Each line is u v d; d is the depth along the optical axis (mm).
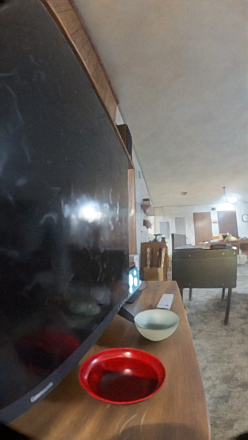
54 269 158
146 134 2054
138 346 275
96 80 863
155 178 3686
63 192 189
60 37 111
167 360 212
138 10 358
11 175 106
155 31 570
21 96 97
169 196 5202
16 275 103
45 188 154
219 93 1155
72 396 98
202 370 501
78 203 227
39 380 71
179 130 1923
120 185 480
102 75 976
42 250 143
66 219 194
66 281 178
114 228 398
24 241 120
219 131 1817
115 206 417
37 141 135
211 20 323
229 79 923
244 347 573
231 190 4399
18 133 107
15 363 60
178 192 4761
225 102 1261
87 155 260
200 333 944
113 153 419
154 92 1294
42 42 85
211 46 608
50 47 104
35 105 121
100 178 319
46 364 94
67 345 143
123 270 456
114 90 1260
